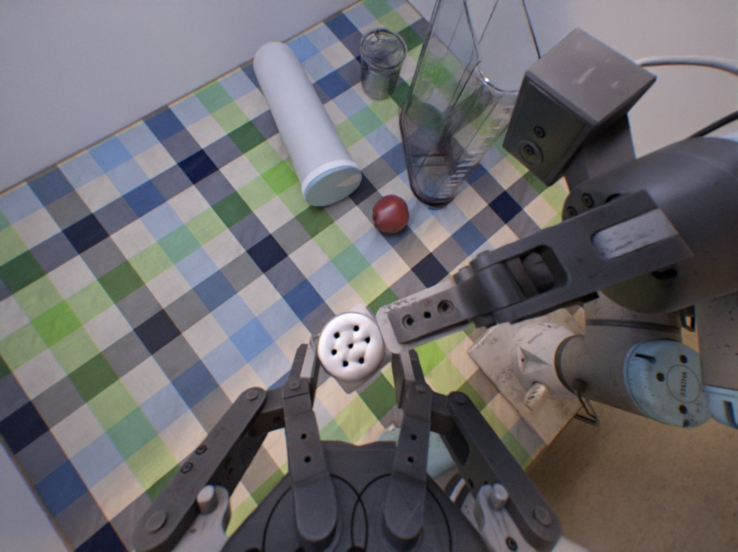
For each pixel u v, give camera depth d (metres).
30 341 0.435
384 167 0.556
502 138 0.597
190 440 0.430
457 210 0.553
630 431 0.798
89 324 0.448
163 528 0.083
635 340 0.321
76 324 0.446
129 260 0.473
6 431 0.410
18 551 0.353
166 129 0.526
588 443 0.853
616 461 0.758
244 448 0.125
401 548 0.082
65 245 0.468
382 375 0.476
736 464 0.597
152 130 0.523
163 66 0.485
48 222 0.473
